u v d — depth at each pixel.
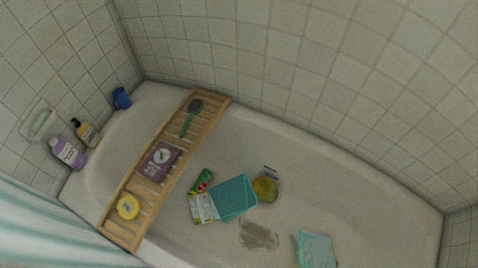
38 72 0.328
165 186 0.692
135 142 0.939
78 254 0.374
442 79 0.312
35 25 0.200
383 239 0.977
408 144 0.583
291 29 0.417
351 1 0.265
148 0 0.385
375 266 0.985
